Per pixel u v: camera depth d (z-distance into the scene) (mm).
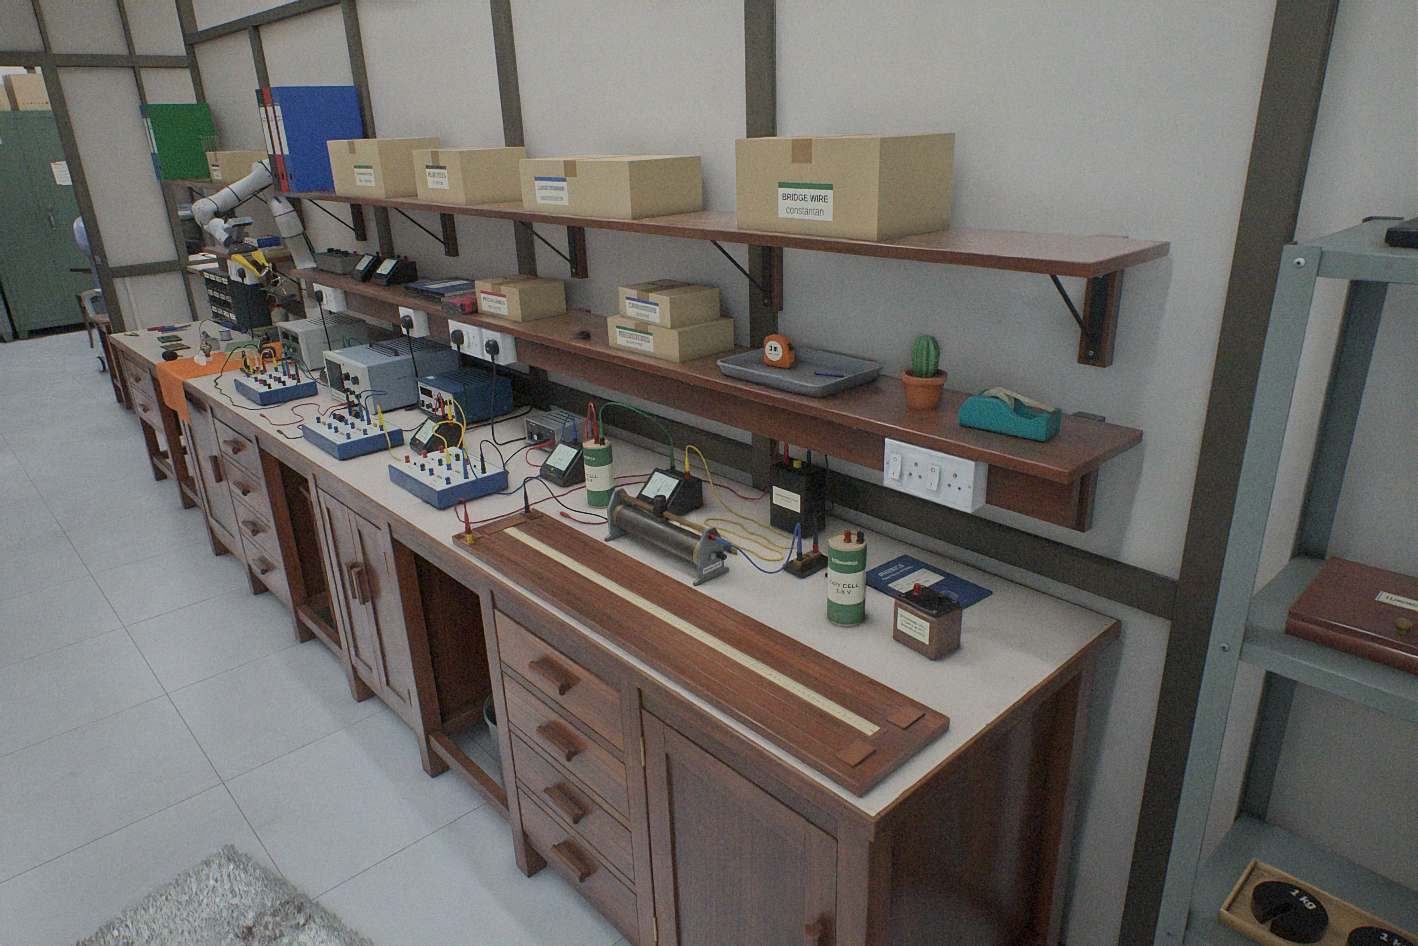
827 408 1657
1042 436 1442
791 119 1888
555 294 2528
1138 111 1392
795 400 1711
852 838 1254
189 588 3690
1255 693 1494
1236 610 1127
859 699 1384
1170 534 1529
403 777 2569
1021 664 1490
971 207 1640
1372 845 1423
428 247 3242
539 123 2548
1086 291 1498
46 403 6367
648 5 2109
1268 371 1030
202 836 2384
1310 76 1202
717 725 1381
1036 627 1594
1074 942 1911
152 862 2305
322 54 3465
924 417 1588
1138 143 1404
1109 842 1780
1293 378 1013
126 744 2757
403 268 3121
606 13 2222
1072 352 1571
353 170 2929
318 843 2344
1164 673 1575
